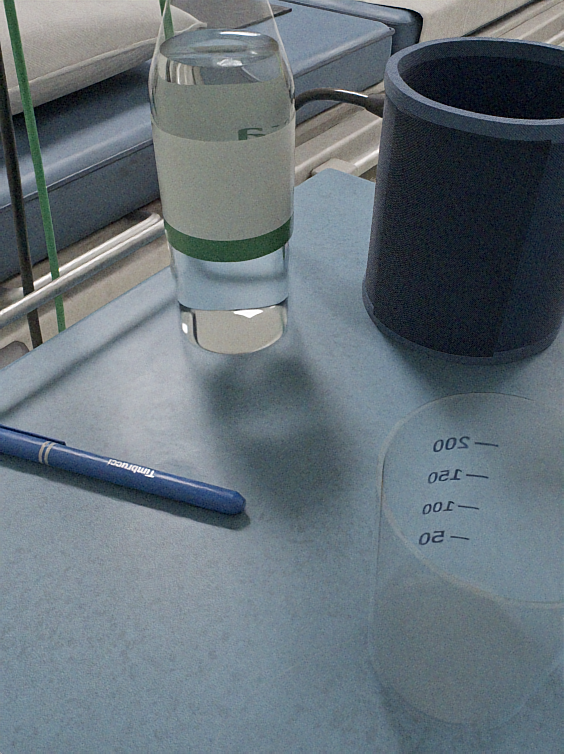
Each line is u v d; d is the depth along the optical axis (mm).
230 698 233
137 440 321
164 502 295
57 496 297
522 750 221
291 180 316
